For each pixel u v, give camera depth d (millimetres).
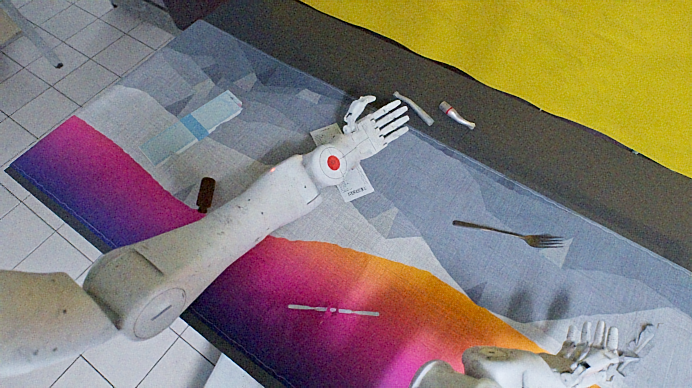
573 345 617
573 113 896
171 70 997
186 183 831
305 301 707
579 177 835
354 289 717
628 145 871
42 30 2180
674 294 709
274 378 646
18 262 1508
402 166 850
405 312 696
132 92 959
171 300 466
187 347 1353
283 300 708
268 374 649
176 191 821
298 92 958
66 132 896
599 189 820
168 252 482
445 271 733
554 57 820
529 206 800
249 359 660
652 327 672
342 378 644
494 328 682
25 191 1665
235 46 1040
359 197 812
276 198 613
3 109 1894
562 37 780
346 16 1074
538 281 723
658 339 667
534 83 896
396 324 686
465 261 743
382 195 814
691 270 733
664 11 650
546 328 682
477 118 916
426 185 826
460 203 804
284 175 630
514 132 895
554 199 809
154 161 846
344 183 828
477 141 883
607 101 828
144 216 793
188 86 970
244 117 916
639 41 706
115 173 844
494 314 694
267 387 639
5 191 1665
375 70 995
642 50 714
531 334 677
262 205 594
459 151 868
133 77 980
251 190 610
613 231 772
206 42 1049
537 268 735
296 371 650
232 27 1080
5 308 308
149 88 967
